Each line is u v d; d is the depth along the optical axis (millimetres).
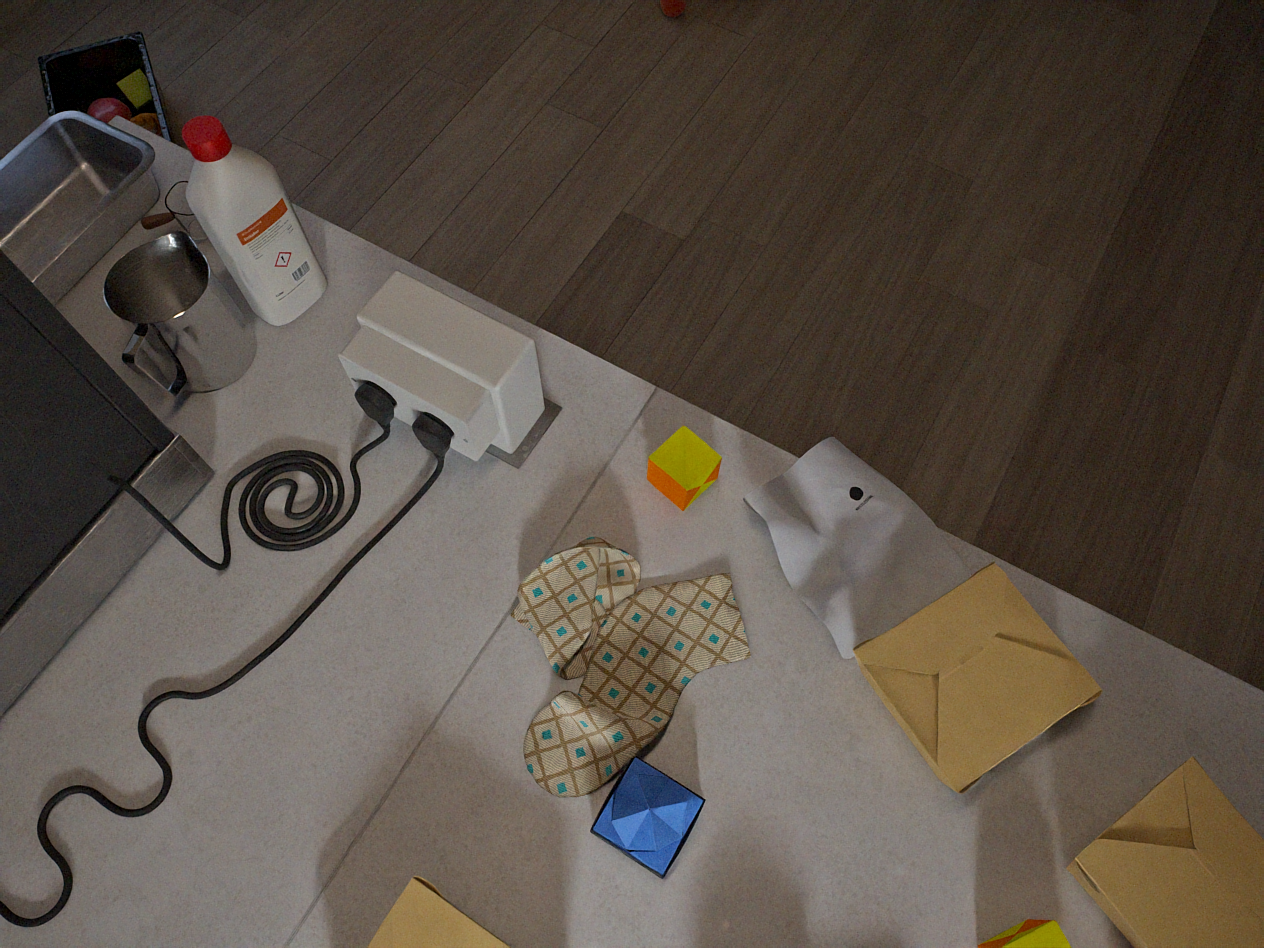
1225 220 2314
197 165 875
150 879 808
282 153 2376
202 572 932
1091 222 2307
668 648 900
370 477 980
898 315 2176
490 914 799
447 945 733
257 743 860
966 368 2114
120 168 1155
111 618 910
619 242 2262
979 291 2210
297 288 1034
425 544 948
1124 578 1896
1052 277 2230
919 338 2149
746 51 2559
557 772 848
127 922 793
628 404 1023
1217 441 2038
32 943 785
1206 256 2264
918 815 839
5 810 831
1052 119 2460
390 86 2485
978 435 2038
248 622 910
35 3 2611
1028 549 1921
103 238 1086
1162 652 907
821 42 2578
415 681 886
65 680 883
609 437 1005
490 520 960
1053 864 822
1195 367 2122
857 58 2552
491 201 2314
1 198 1088
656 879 813
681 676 888
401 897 748
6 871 810
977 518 1951
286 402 1019
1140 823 783
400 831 828
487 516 962
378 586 928
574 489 977
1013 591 868
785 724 873
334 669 891
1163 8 2656
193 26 2577
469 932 737
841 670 896
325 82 2488
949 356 2128
